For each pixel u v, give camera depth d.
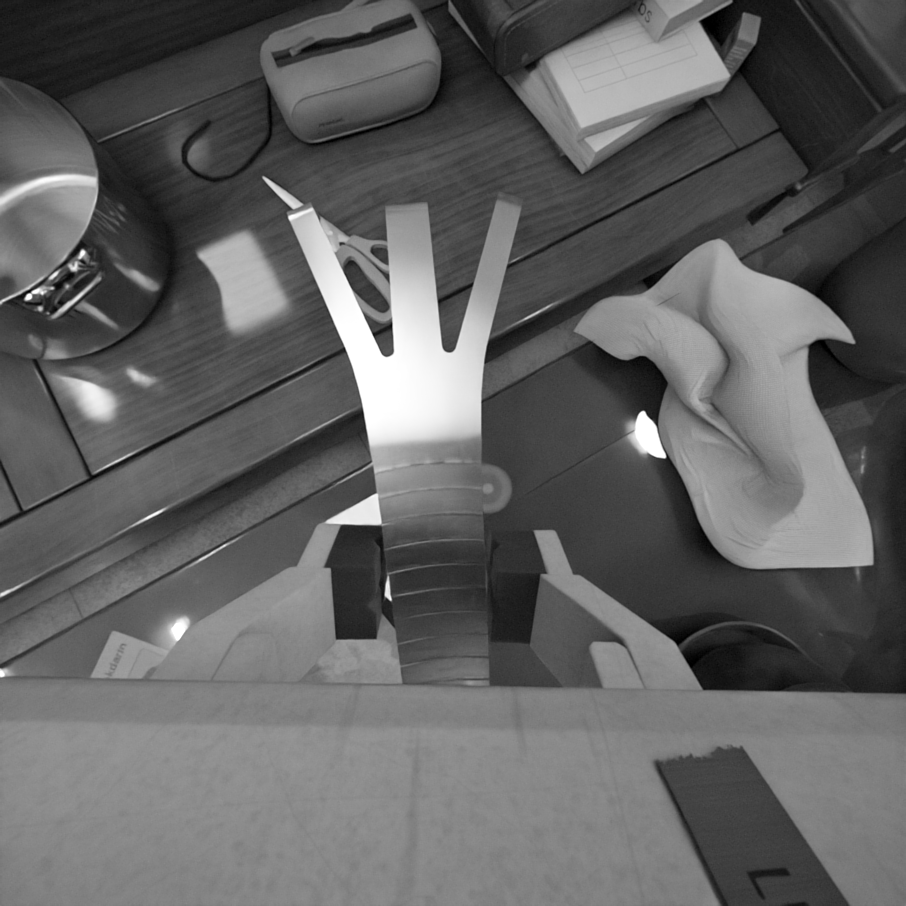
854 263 0.347
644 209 0.583
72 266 0.396
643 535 0.355
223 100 0.568
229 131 0.562
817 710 0.050
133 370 0.507
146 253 0.475
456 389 0.087
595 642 0.067
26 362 0.500
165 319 0.519
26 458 0.484
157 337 0.515
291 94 0.494
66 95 0.553
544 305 0.553
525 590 0.085
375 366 0.086
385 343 0.532
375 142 0.573
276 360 0.520
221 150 0.557
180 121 0.559
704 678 0.289
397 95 0.533
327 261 0.085
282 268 0.538
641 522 0.357
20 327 0.418
